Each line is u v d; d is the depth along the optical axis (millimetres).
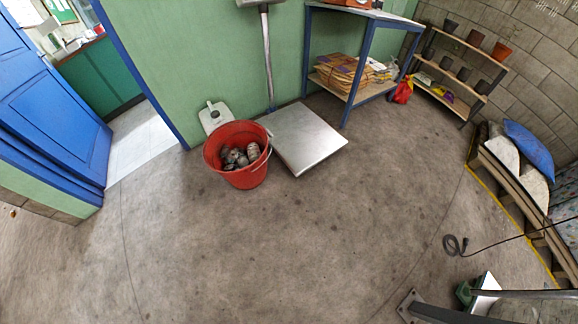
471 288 409
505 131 750
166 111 733
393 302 520
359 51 1279
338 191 853
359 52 1290
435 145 1048
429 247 643
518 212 646
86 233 626
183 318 479
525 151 624
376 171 919
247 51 777
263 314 525
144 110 1364
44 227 560
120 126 1247
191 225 741
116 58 986
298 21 780
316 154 865
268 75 879
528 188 580
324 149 884
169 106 727
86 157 721
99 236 634
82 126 748
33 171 302
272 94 1004
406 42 1504
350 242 701
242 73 870
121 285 506
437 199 794
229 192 853
